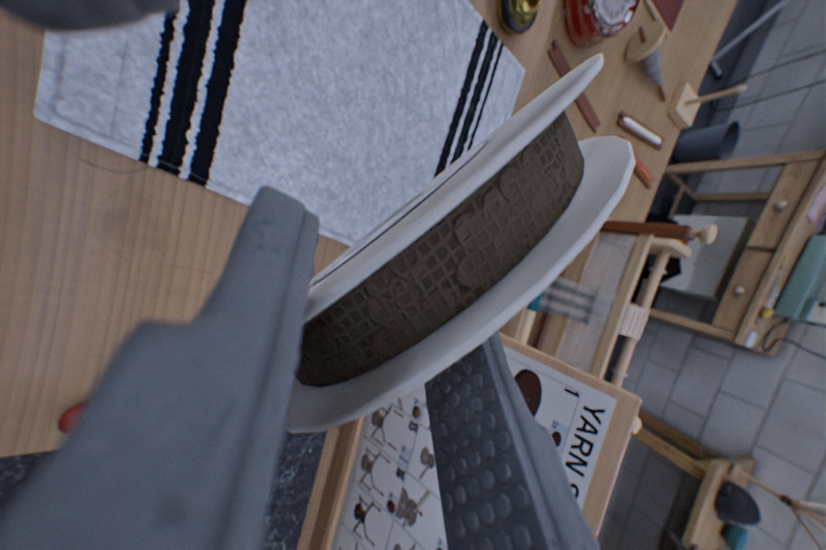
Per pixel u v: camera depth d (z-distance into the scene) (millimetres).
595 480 320
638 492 2455
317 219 58
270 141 351
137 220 317
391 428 449
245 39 324
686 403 2297
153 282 333
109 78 288
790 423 1945
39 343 309
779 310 1752
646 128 886
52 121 280
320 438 472
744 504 1731
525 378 355
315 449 472
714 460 1744
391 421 449
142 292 331
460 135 471
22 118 276
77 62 280
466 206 61
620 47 772
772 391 2008
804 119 2120
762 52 2342
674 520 2276
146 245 324
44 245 295
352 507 481
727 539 1959
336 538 495
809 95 2129
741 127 2334
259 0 323
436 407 77
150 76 299
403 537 433
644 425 2476
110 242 312
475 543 57
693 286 2117
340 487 477
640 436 2044
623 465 2557
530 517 50
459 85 451
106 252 313
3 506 327
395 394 59
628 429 307
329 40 358
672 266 1830
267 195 53
